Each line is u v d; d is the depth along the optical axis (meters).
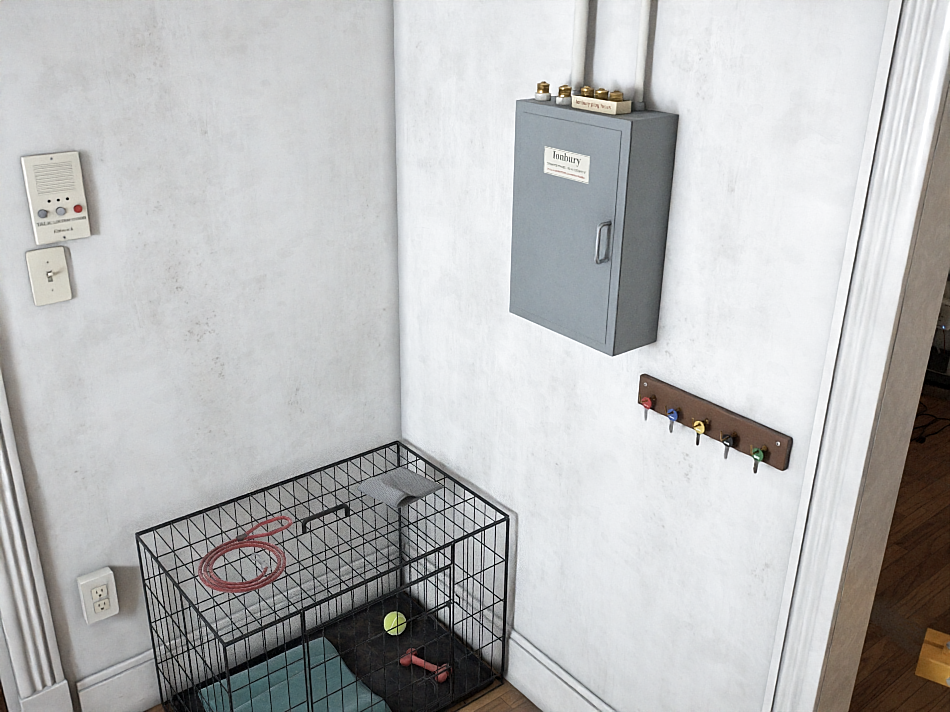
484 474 2.413
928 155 1.311
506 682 2.529
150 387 2.154
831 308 1.507
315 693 2.434
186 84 1.982
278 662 2.493
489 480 2.401
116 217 1.979
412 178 2.347
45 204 1.869
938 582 2.964
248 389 2.323
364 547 2.752
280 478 2.475
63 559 2.154
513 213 1.877
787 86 1.474
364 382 2.552
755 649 1.816
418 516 2.740
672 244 1.735
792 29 1.444
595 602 2.176
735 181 1.593
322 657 2.537
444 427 2.510
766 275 1.589
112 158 1.934
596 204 1.687
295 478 2.469
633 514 1.999
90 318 2.013
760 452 1.644
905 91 1.315
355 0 2.169
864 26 1.354
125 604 2.297
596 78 1.784
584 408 2.042
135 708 2.394
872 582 1.696
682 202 1.693
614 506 2.042
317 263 2.333
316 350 2.416
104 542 2.206
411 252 2.432
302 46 2.122
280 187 2.201
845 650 1.720
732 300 1.658
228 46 2.014
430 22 2.140
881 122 1.355
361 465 2.642
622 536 2.045
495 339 2.236
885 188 1.374
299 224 2.265
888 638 2.715
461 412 2.428
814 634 1.670
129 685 2.360
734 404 1.711
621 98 1.642
